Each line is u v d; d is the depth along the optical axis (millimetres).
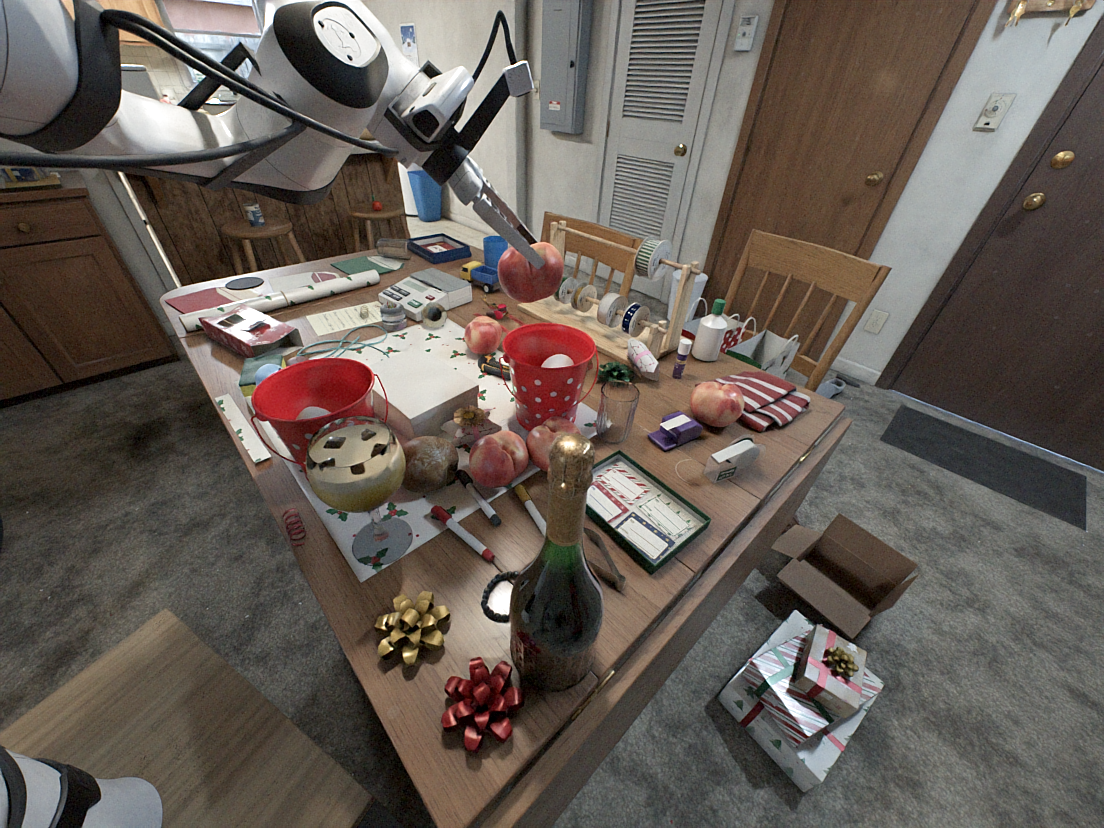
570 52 2801
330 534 599
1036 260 1765
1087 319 1729
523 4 2989
